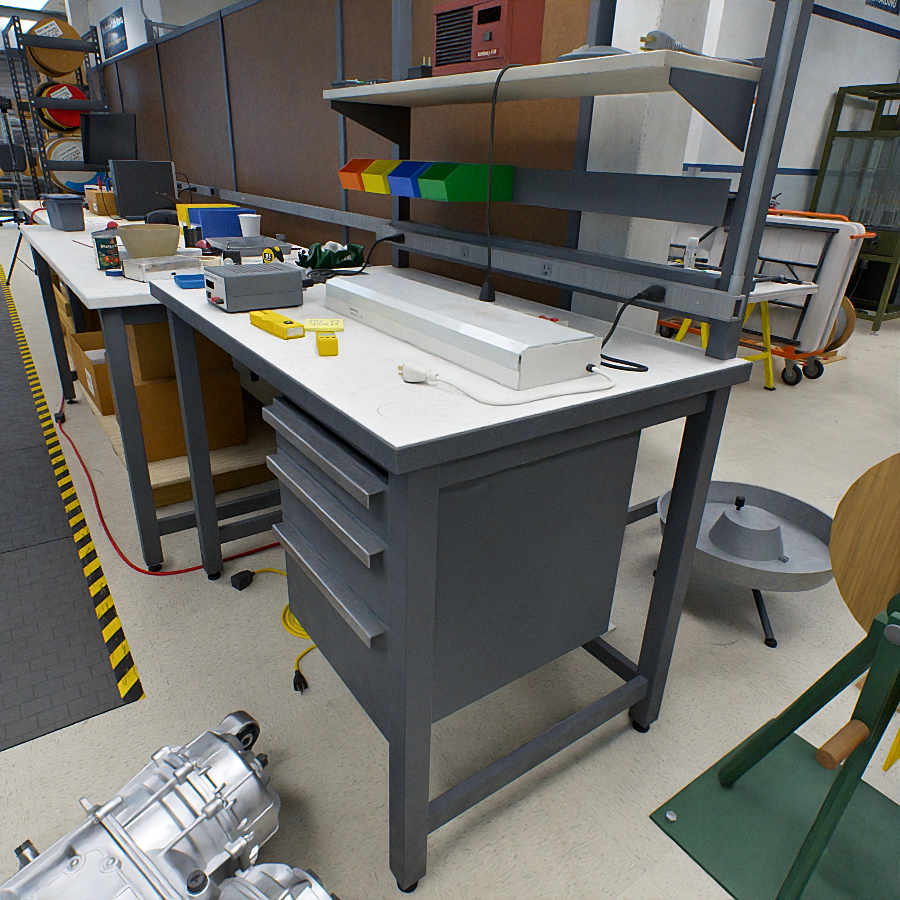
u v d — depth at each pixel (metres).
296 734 1.489
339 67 2.261
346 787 1.370
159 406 2.369
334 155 2.439
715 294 1.109
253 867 1.091
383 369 1.047
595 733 1.525
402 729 1.002
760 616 1.865
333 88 1.659
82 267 2.030
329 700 1.586
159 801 1.038
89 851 0.955
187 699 1.572
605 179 1.267
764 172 1.015
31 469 2.629
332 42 2.283
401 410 0.881
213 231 2.657
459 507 0.965
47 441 2.880
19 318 4.875
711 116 0.989
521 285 1.754
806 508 2.047
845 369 4.456
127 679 1.618
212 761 1.102
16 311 5.069
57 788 1.342
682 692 1.654
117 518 2.320
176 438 2.445
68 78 5.297
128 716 1.518
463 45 1.252
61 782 1.355
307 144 2.599
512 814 1.328
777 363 4.530
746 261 1.073
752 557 1.867
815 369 4.170
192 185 3.718
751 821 1.322
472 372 1.050
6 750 1.421
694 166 4.669
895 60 5.686
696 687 1.672
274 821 1.125
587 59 0.997
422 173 1.483
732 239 1.109
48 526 2.245
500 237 1.607
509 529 1.050
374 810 1.324
